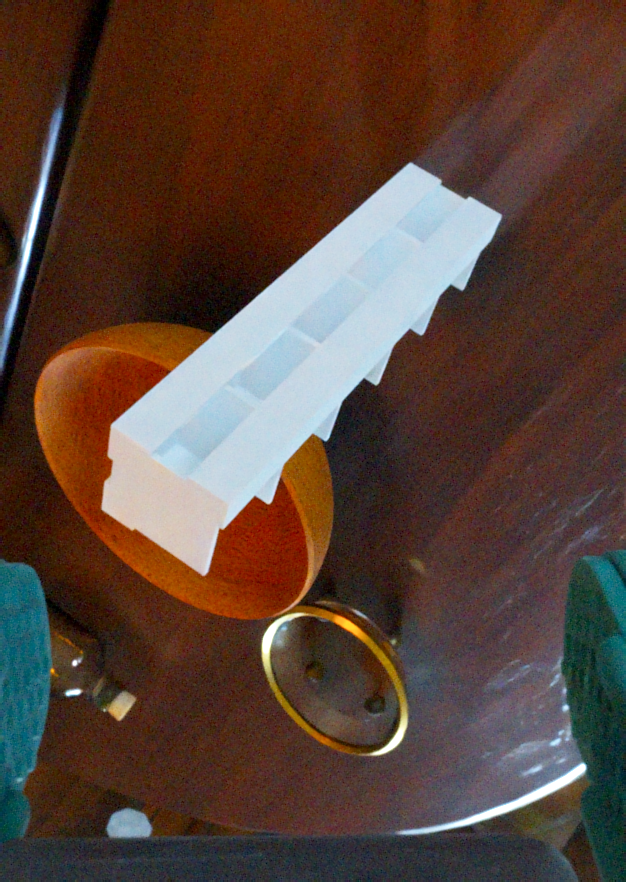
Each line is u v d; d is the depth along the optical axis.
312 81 0.306
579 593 0.144
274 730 0.557
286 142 0.324
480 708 0.446
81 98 0.375
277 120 0.321
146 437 0.223
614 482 0.335
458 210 0.296
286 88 0.313
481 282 0.317
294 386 0.241
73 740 0.722
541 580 0.380
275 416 0.234
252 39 0.309
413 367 0.352
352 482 0.403
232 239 0.361
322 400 0.240
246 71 0.317
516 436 0.345
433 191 0.305
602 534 0.351
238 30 0.310
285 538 0.404
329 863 0.052
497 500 0.368
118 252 0.397
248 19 0.306
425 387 0.354
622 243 0.285
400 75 0.290
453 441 0.362
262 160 0.334
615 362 0.308
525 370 0.327
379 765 0.520
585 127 0.271
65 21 0.344
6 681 0.135
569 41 0.260
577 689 0.149
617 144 0.269
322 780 0.562
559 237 0.294
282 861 0.052
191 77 0.329
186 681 0.578
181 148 0.349
